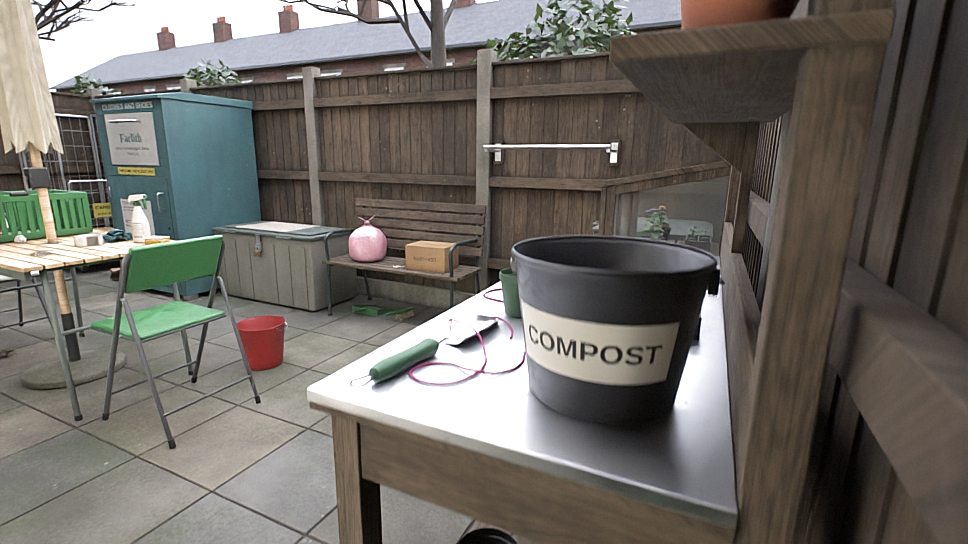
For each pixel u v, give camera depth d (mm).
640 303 491
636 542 475
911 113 441
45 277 1988
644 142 2907
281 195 4344
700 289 518
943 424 234
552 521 514
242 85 4256
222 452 1892
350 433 620
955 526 214
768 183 1466
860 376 354
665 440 519
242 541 1454
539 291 540
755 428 401
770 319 380
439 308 3809
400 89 3584
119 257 2239
